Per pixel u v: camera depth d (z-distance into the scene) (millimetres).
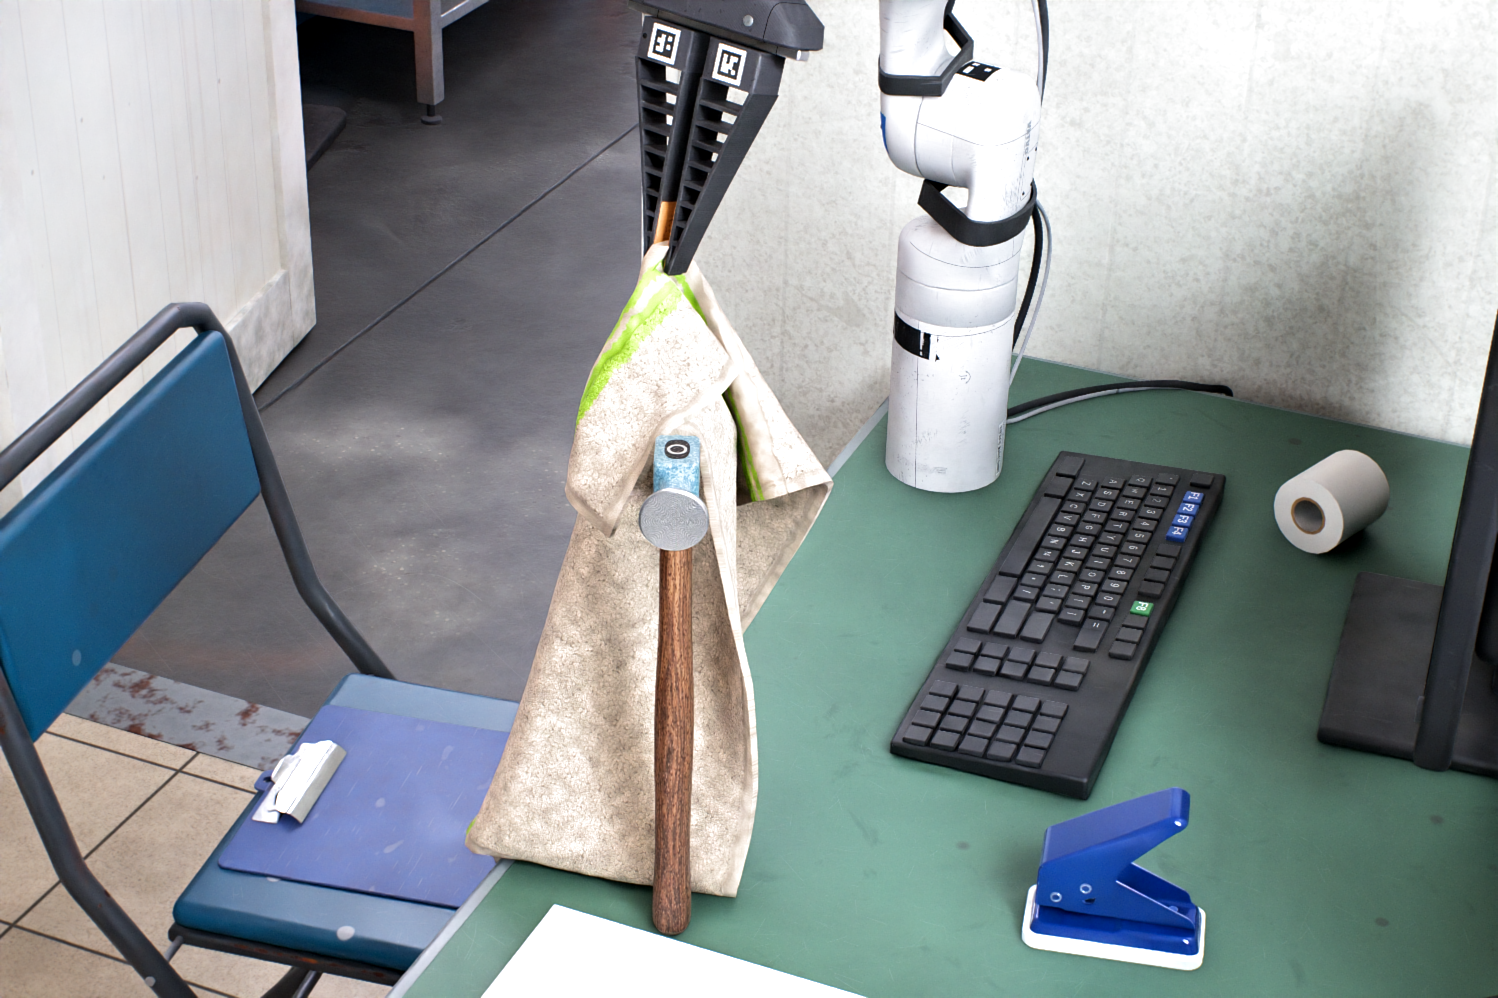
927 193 1829
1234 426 2029
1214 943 1459
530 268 4042
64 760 2835
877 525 1874
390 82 4773
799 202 2227
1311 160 2021
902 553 1839
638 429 1338
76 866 1838
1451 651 1417
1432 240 2011
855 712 1657
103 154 3066
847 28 2131
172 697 2947
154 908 2610
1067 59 2065
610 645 1438
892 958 1440
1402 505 1921
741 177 2239
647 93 1335
